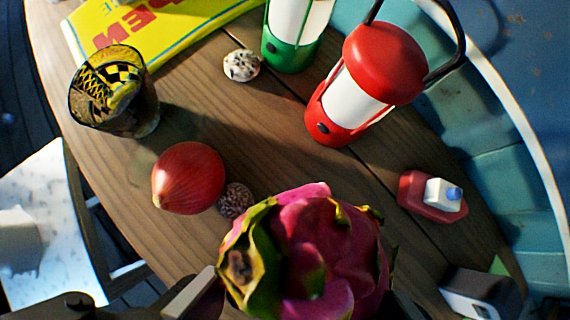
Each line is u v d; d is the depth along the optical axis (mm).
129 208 230
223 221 245
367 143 290
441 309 254
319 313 63
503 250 294
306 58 265
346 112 196
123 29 274
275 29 229
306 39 232
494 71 167
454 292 225
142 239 225
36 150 939
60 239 339
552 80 115
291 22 206
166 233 232
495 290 168
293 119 282
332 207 73
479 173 289
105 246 923
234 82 282
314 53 267
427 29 217
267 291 55
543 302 238
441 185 237
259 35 304
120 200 230
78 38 259
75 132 236
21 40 1044
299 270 57
